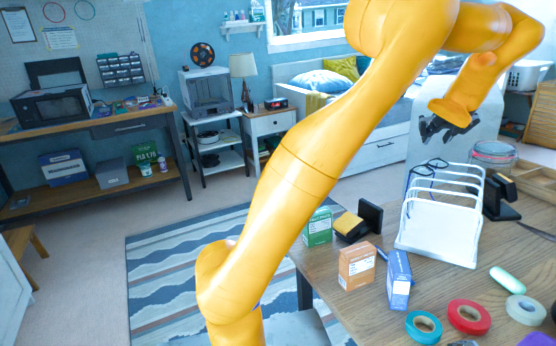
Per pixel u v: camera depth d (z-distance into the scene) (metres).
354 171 2.727
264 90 3.230
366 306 0.647
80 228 2.415
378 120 0.378
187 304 1.640
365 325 0.607
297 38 3.261
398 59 0.334
